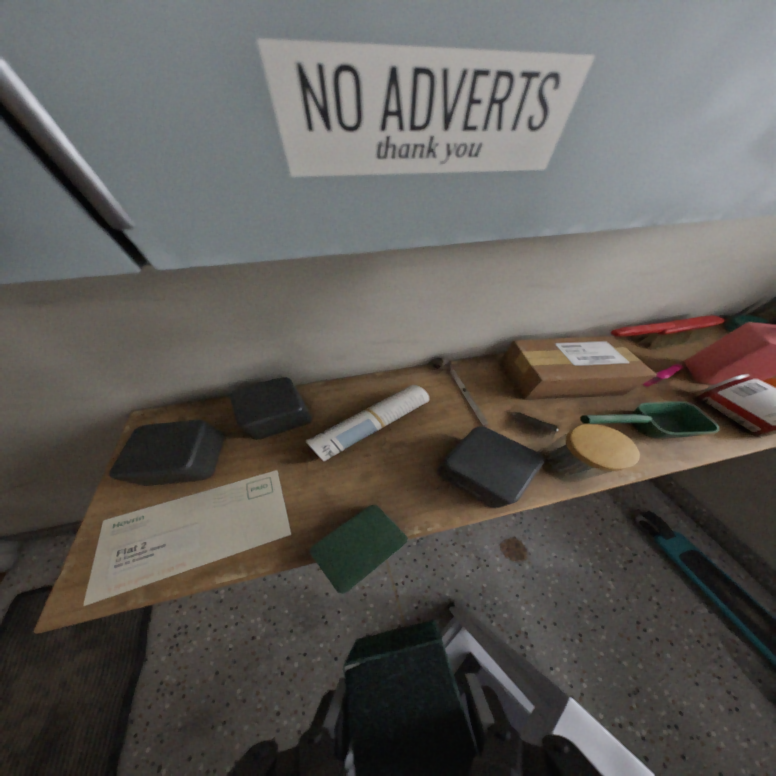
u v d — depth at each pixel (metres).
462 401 0.487
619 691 0.715
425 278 0.370
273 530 0.338
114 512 0.356
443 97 0.063
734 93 0.076
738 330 0.467
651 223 0.109
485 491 0.321
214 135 0.061
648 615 0.822
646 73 0.068
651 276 0.472
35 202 0.064
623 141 0.080
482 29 0.056
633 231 0.378
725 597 0.799
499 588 0.872
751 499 0.844
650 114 0.076
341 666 0.752
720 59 0.069
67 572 0.310
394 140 0.068
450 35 0.056
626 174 0.089
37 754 0.649
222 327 0.368
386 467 0.398
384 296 0.382
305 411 0.425
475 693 0.125
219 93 0.056
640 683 0.724
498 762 0.092
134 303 0.311
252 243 0.082
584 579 0.886
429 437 0.434
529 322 0.512
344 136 0.066
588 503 1.058
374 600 0.854
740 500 0.871
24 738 0.667
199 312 0.340
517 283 0.417
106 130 0.057
